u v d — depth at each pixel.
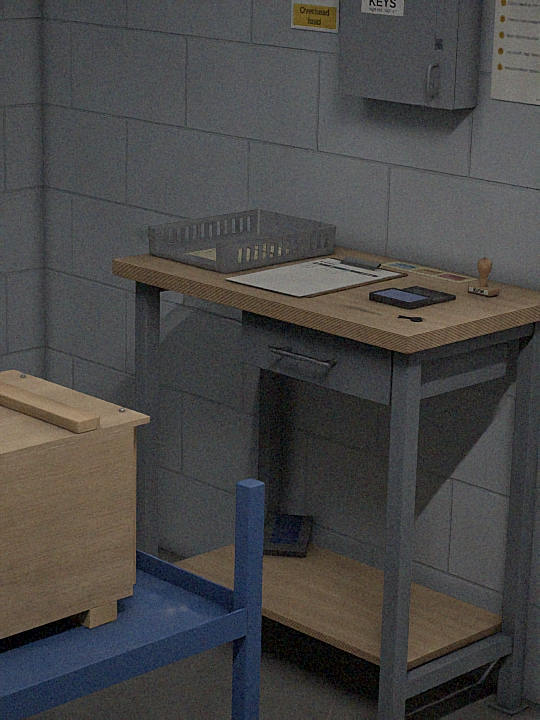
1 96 4.772
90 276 4.847
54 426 2.491
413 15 3.777
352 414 4.227
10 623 2.444
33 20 4.794
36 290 4.988
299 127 4.193
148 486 4.090
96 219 4.788
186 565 4.184
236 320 4.461
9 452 2.382
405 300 3.596
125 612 2.609
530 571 3.919
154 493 4.108
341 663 4.157
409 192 3.984
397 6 3.804
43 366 5.061
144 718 3.868
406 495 3.523
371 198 4.069
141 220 4.656
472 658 3.801
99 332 4.860
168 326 4.651
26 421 2.510
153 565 2.740
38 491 2.430
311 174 4.191
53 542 2.468
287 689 4.020
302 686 4.036
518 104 3.730
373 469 4.209
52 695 2.332
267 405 4.325
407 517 3.539
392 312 3.556
